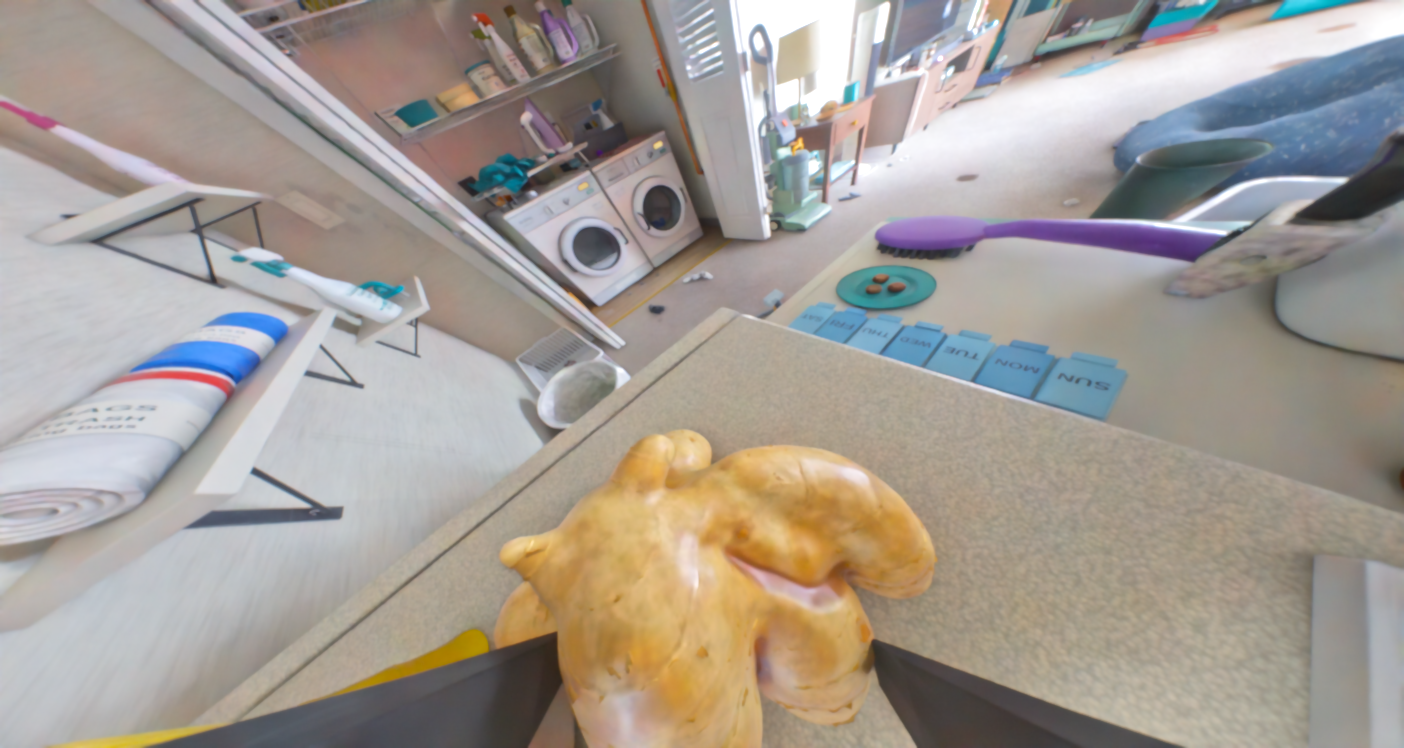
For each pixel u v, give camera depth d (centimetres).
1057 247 25.7
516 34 128.9
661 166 170.1
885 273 29.7
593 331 149.5
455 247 107.2
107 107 59.0
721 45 108.1
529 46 132.1
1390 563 6.5
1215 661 6.4
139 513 17.8
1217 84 146.3
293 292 70.7
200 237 50.2
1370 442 13.1
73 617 17.2
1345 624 6.0
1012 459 10.0
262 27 93.2
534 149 178.0
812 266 153.9
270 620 21.8
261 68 53.5
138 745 5.7
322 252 88.3
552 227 151.3
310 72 117.9
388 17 121.3
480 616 12.2
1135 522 8.1
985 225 26.6
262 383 29.1
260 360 37.1
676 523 6.3
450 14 131.1
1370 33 135.0
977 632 7.8
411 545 33.4
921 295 26.2
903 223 30.6
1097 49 222.0
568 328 146.6
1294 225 14.7
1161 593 7.2
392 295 77.9
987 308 23.9
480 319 128.9
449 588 13.5
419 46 130.8
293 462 33.5
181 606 19.9
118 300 38.3
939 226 28.3
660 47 137.9
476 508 16.1
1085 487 8.9
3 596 16.2
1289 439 13.9
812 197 172.1
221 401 27.3
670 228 196.5
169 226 55.7
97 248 44.2
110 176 62.9
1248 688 6.1
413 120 122.8
